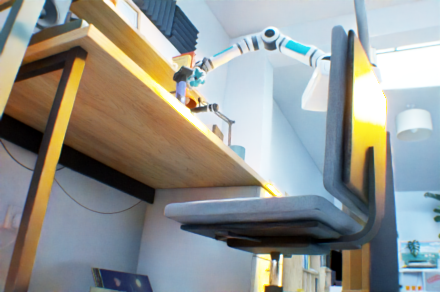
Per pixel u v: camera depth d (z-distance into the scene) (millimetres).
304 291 3596
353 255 1437
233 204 842
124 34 1731
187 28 2524
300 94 4091
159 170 1580
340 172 781
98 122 1161
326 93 1628
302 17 2926
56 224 1437
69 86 744
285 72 3724
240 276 1514
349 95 815
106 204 1710
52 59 811
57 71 888
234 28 3146
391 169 1420
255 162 2687
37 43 884
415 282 6111
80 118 1145
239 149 1562
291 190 4659
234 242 968
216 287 1540
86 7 1568
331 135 788
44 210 661
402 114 3753
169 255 1702
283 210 770
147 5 2086
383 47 2757
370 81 984
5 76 651
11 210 1229
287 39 1854
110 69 861
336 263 5757
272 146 4094
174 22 2357
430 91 3573
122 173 1670
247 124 2845
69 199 1513
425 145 4797
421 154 5098
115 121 1141
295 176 4900
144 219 1957
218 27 3065
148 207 1864
